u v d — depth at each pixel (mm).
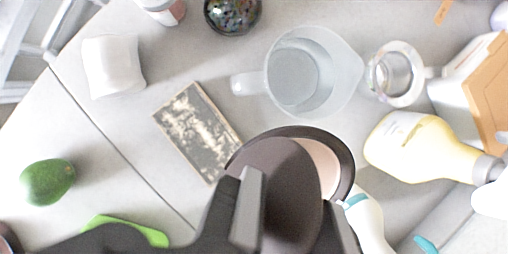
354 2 363
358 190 330
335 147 131
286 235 78
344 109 388
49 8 1084
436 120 296
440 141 272
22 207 357
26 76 1125
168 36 345
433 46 388
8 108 1136
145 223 384
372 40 375
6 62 450
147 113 359
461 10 383
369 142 385
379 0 366
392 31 376
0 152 339
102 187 368
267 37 359
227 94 366
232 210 69
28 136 342
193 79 358
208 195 387
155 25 340
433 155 269
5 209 354
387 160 330
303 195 81
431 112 406
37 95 334
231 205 71
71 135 350
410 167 292
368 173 410
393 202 425
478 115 297
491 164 196
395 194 423
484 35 364
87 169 361
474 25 390
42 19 1088
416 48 385
